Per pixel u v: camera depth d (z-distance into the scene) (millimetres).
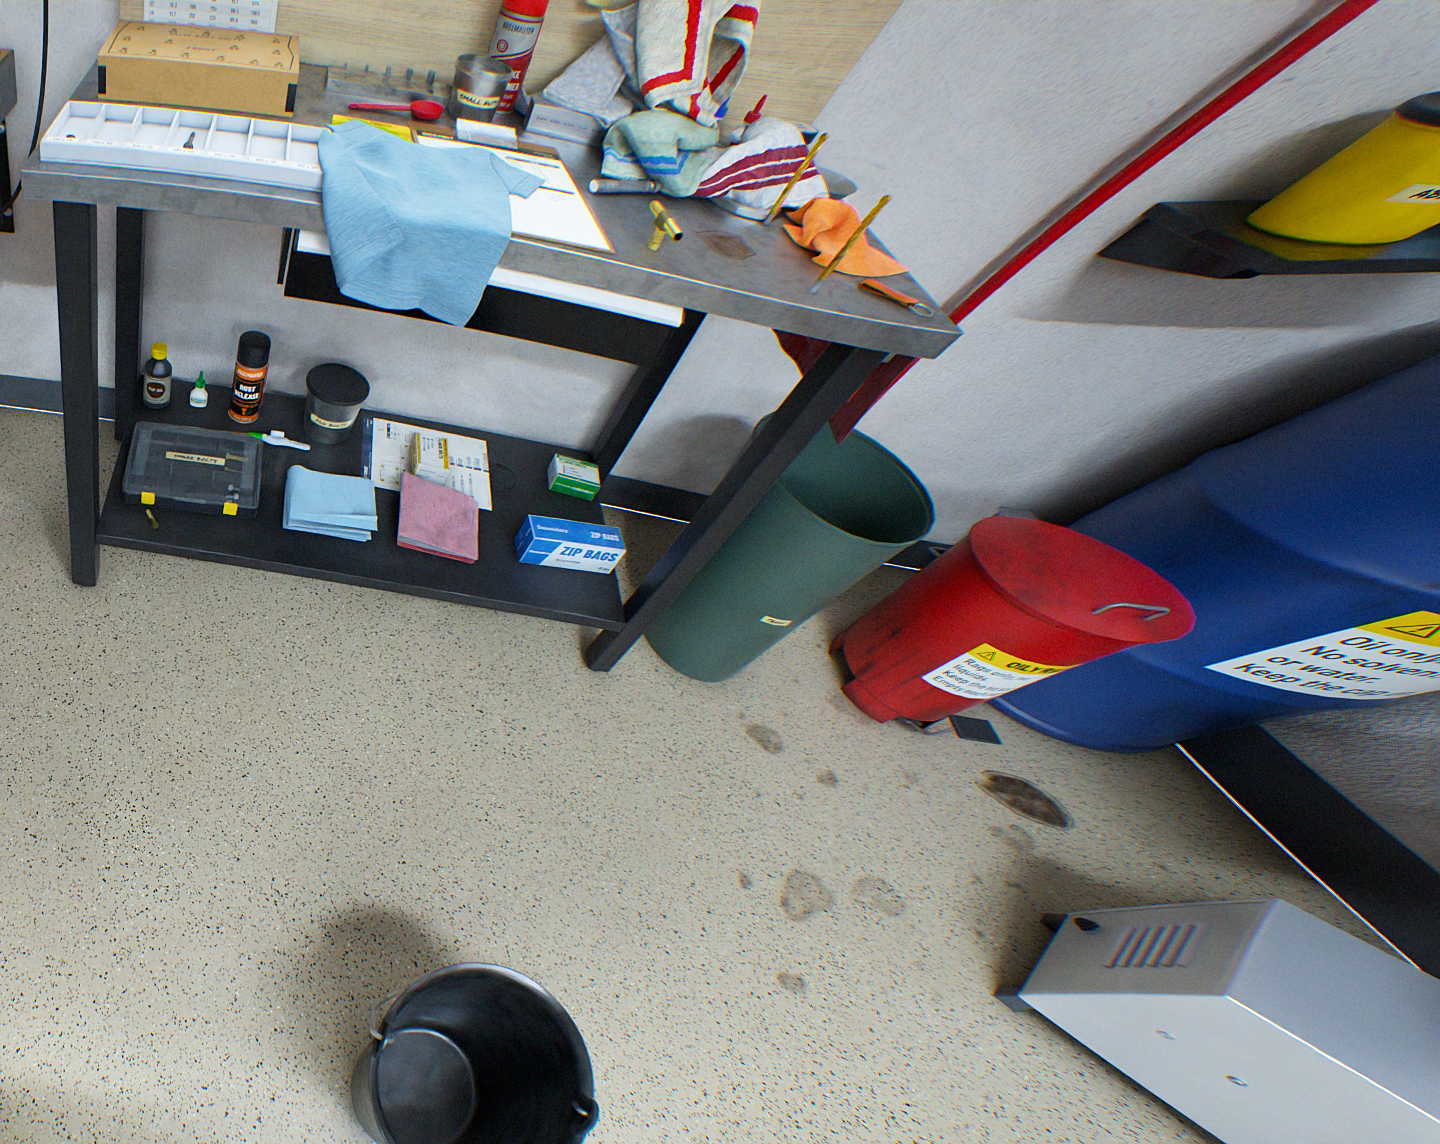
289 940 1277
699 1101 1096
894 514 1243
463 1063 1146
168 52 1034
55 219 1016
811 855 1328
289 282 1016
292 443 1668
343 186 885
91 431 1323
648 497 1798
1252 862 1327
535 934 1269
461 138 1034
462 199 909
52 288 1702
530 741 1484
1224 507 1213
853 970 1203
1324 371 1256
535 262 889
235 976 1244
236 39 1080
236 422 1720
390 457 1667
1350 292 1165
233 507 1525
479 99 1037
